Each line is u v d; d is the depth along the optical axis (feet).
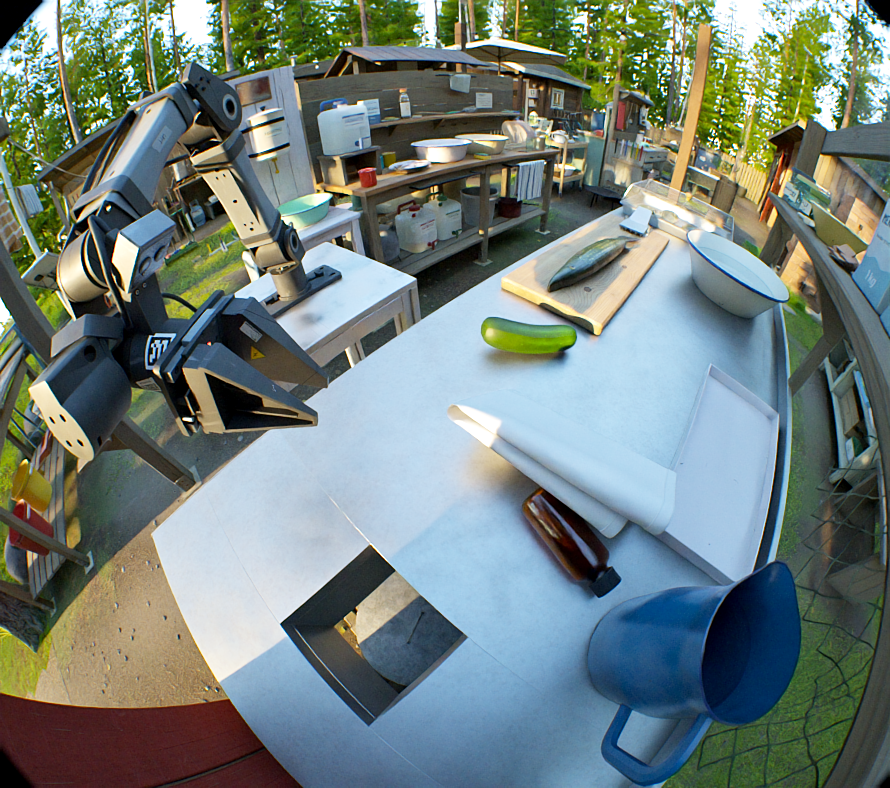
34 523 2.028
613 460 0.935
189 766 0.320
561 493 0.919
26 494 2.202
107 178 0.386
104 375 0.448
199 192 12.697
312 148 4.281
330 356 1.700
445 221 6.549
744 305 1.736
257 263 1.491
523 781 0.515
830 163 5.697
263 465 1.229
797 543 3.015
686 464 1.169
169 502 3.825
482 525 1.085
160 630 2.558
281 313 1.729
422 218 5.985
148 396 5.246
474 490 1.168
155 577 3.038
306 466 1.231
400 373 1.529
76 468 3.980
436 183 4.805
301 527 1.073
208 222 13.201
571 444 0.967
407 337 1.686
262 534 1.045
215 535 1.022
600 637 0.749
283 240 1.481
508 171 8.164
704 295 2.028
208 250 10.061
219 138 0.766
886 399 0.234
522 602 0.914
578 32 4.961
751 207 18.545
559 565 0.983
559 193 11.110
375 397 1.444
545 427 1.051
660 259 2.349
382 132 4.997
